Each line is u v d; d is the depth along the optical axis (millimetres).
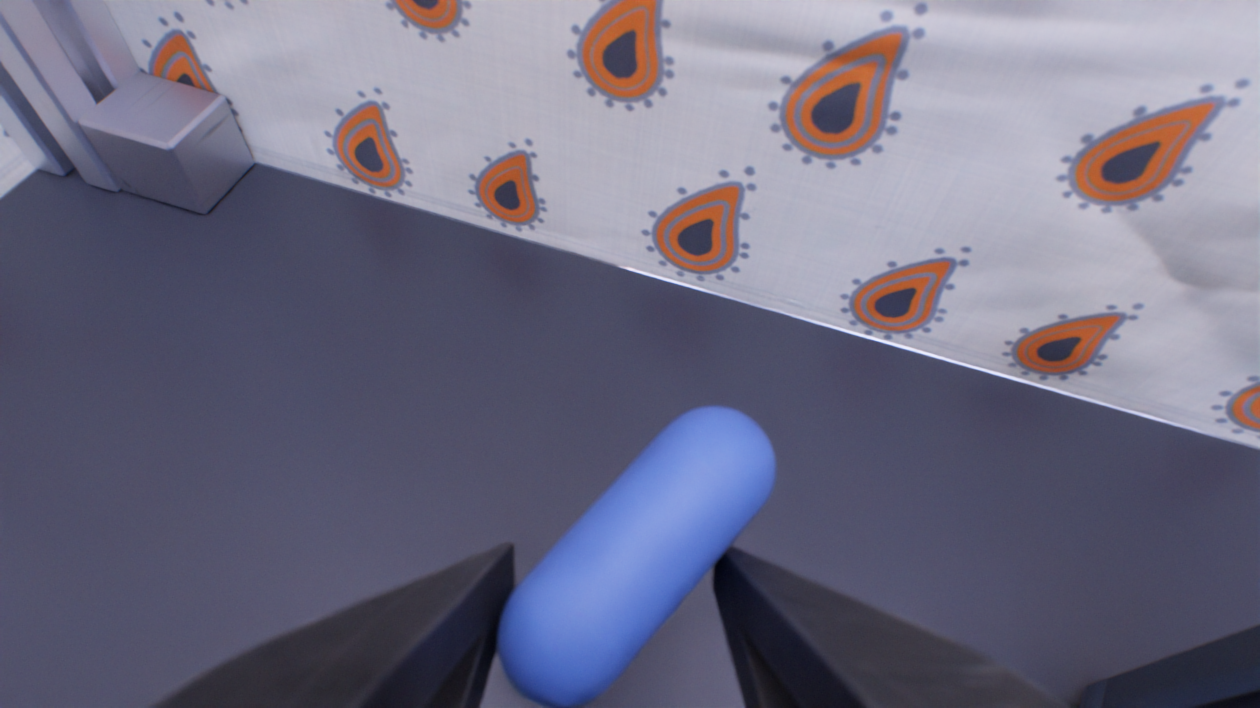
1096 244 237
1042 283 255
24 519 231
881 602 238
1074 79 199
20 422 250
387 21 250
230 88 299
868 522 254
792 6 206
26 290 280
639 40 228
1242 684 163
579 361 282
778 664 103
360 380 270
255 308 284
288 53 275
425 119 280
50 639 213
